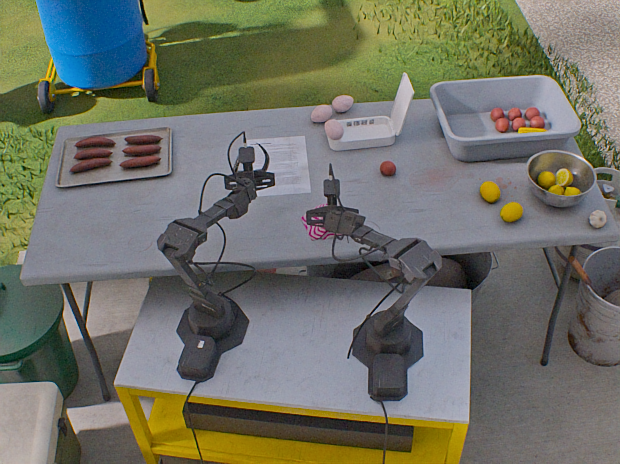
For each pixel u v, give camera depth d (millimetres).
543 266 3230
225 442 2450
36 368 2603
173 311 2377
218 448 2435
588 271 2831
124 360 2250
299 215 2424
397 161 2593
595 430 2669
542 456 2608
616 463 2571
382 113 2784
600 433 2659
